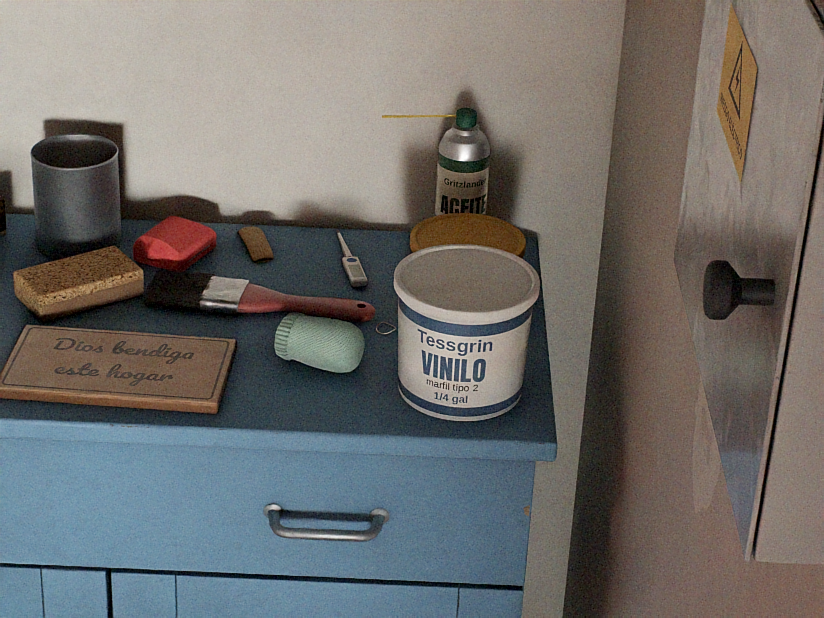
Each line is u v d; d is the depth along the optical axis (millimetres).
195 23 1831
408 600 1674
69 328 1685
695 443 1273
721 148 785
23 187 1924
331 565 1656
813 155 610
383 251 1873
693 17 1371
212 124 1885
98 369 1623
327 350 1638
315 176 1912
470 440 1571
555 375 2026
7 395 1592
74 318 1725
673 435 1377
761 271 685
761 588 1026
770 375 660
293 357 1657
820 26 608
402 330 1589
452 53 1842
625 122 1774
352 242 1888
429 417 1599
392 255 1866
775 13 680
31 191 1926
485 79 1855
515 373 1595
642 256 1602
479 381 1574
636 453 1584
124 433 1571
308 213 1933
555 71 1850
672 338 1404
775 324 655
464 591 1668
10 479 1615
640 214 1629
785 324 642
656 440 1466
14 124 1888
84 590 1674
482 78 1855
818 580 891
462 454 1576
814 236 625
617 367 1750
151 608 1683
